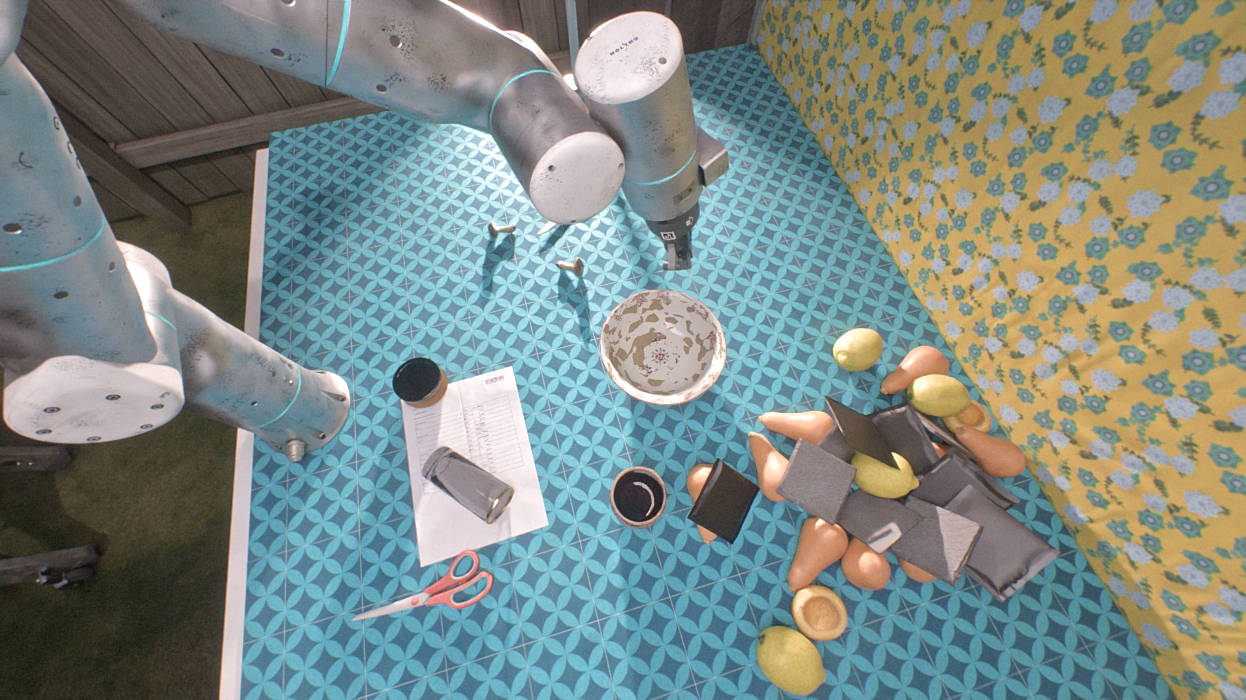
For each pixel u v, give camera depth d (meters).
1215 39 0.463
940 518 0.682
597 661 0.670
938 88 0.769
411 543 0.738
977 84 0.705
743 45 1.268
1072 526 0.734
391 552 0.732
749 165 1.080
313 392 0.757
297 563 0.726
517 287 0.940
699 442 0.805
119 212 1.961
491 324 0.904
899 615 0.694
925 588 0.709
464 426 0.818
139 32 1.473
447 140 1.117
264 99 1.758
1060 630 0.685
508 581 0.714
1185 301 0.535
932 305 0.895
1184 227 0.520
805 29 1.050
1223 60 0.462
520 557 0.729
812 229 1.001
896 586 0.710
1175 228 0.528
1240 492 0.530
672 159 0.459
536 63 0.455
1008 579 0.622
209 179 1.962
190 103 1.691
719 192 1.045
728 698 0.651
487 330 0.899
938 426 0.772
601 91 0.387
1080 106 0.586
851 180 1.028
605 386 0.849
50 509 1.502
